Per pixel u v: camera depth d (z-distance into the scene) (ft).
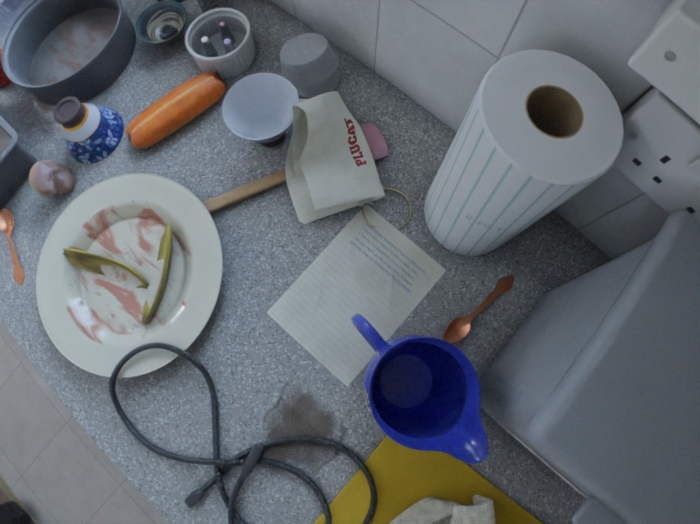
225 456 1.416
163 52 1.795
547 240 1.564
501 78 0.892
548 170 0.842
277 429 1.432
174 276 1.542
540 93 0.916
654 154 0.905
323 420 1.436
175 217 1.549
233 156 1.666
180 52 1.791
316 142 1.508
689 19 0.539
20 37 1.700
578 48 0.954
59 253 1.524
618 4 0.783
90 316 1.511
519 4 0.976
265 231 1.594
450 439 1.091
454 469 1.381
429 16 1.244
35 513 4.032
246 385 1.470
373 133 1.642
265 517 1.367
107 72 1.695
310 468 1.403
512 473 1.382
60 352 1.505
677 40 0.579
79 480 4.125
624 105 0.981
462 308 1.515
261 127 1.631
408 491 1.369
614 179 1.213
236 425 1.440
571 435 0.744
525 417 0.902
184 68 1.770
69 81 1.596
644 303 0.795
